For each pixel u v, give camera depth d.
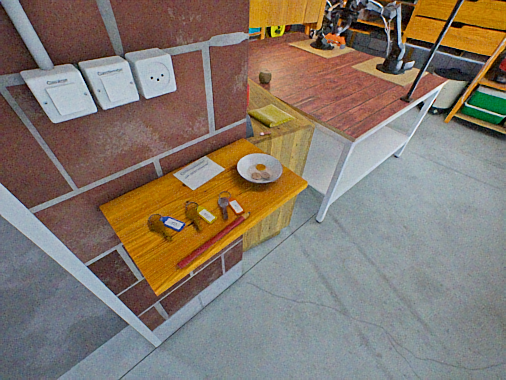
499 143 2.540
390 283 1.410
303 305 1.297
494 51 2.276
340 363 1.126
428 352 1.179
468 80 2.632
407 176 2.089
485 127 2.762
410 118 2.818
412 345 1.195
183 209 0.504
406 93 1.553
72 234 0.497
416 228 1.702
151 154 0.520
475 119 2.634
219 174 0.584
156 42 0.404
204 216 0.491
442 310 1.321
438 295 1.378
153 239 0.451
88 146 0.422
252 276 1.394
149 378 1.049
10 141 0.347
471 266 1.519
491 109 2.520
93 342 1.128
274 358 1.124
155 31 0.394
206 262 0.988
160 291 0.396
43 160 0.387
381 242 1.604
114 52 0.371
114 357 1.093
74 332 1.152
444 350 1.190
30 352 1.092
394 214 1.781
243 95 0.608
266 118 1.011
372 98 1.473
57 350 1.101
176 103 0.492
